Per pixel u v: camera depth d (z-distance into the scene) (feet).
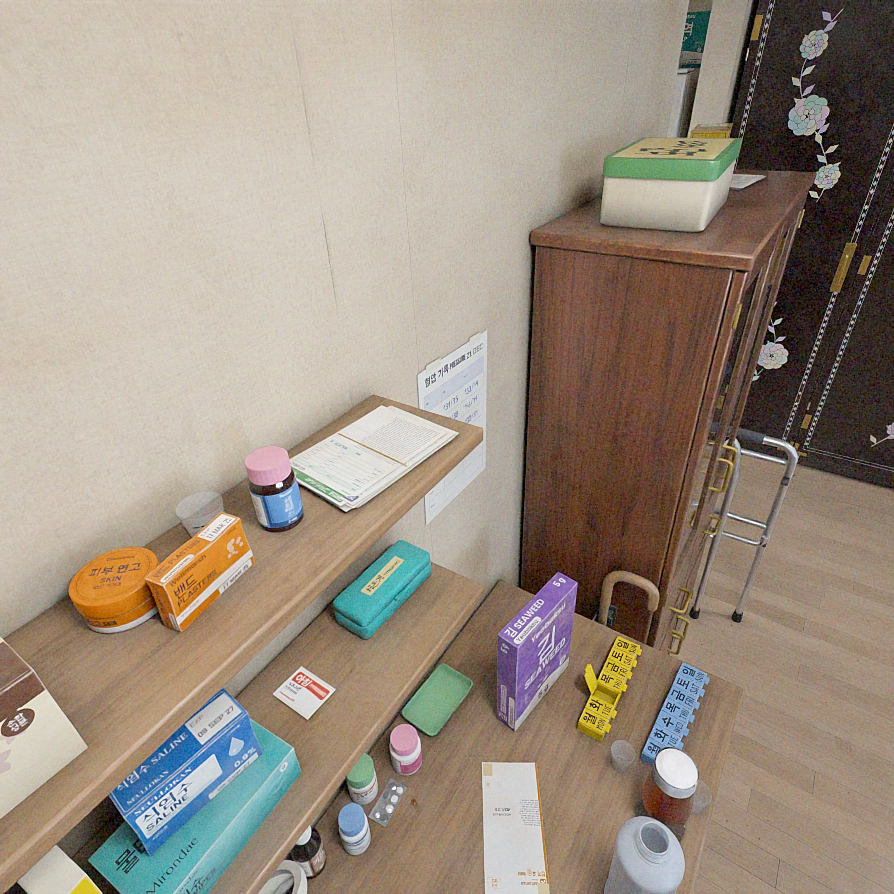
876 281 7.926
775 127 7.718
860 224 7.726
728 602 7.491
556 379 3.885
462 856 3.127
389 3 2.093
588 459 4.062
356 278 2.336
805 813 5.472
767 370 9.216
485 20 2.575
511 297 3.527
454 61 2.475
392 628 2.667
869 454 9.016
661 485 3.839
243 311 1.927
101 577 1.578
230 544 1.648
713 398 3.370
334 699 2.387
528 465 4.399
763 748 5.963
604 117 3.929
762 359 9.177
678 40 4.708
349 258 2.271
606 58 3.699
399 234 2.484
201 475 1.971
